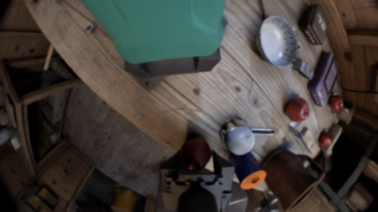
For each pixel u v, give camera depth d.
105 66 0.215
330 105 0.287
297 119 0.234
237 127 0.243
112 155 1.290
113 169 1.364
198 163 0.220
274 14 0.209
